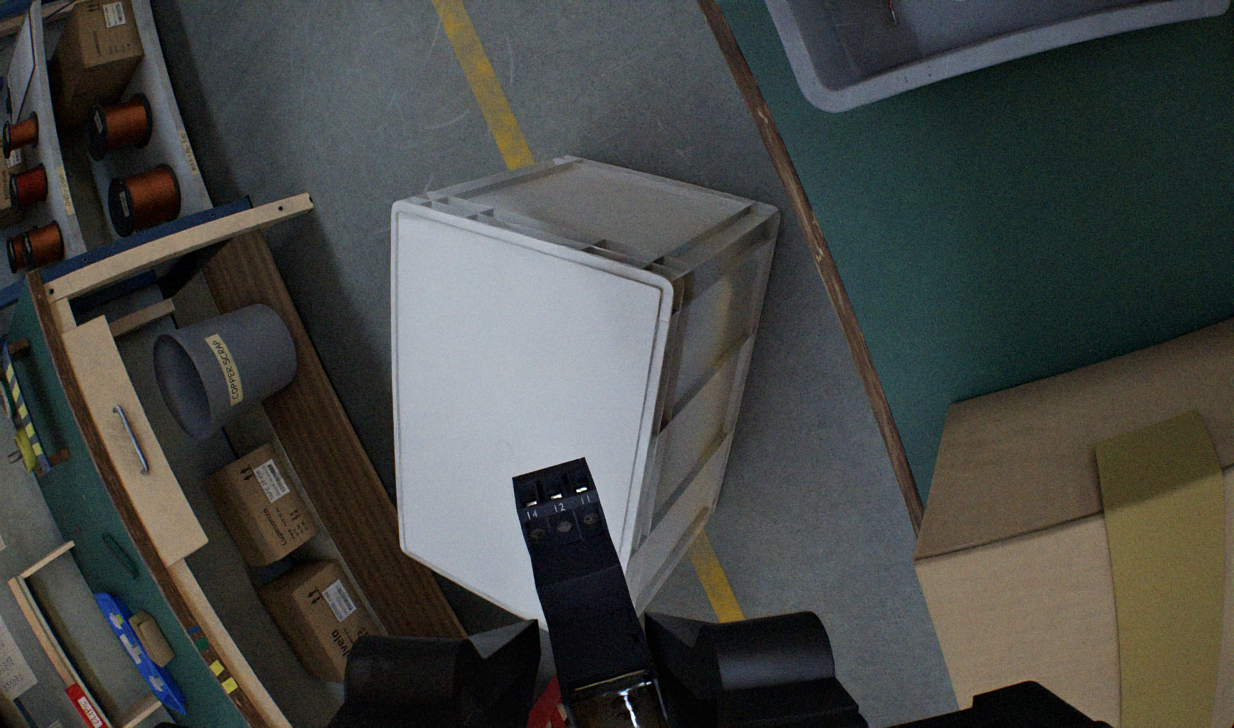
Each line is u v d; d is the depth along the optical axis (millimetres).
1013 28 278
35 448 1091
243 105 1639
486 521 1059
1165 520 191
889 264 349
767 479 1309
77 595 1454
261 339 1557
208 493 1886
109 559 1213
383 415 1756
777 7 272
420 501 1118
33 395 1171
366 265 1604
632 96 1175
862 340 369
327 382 1629
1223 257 259
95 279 1148
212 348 1446
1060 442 265
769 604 1406
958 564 237
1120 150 273
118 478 1063
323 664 1810
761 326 1213
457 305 937
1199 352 256
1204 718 194
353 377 1763
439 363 989
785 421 1252
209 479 1788
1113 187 281
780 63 339
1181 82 243
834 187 349
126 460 1103
